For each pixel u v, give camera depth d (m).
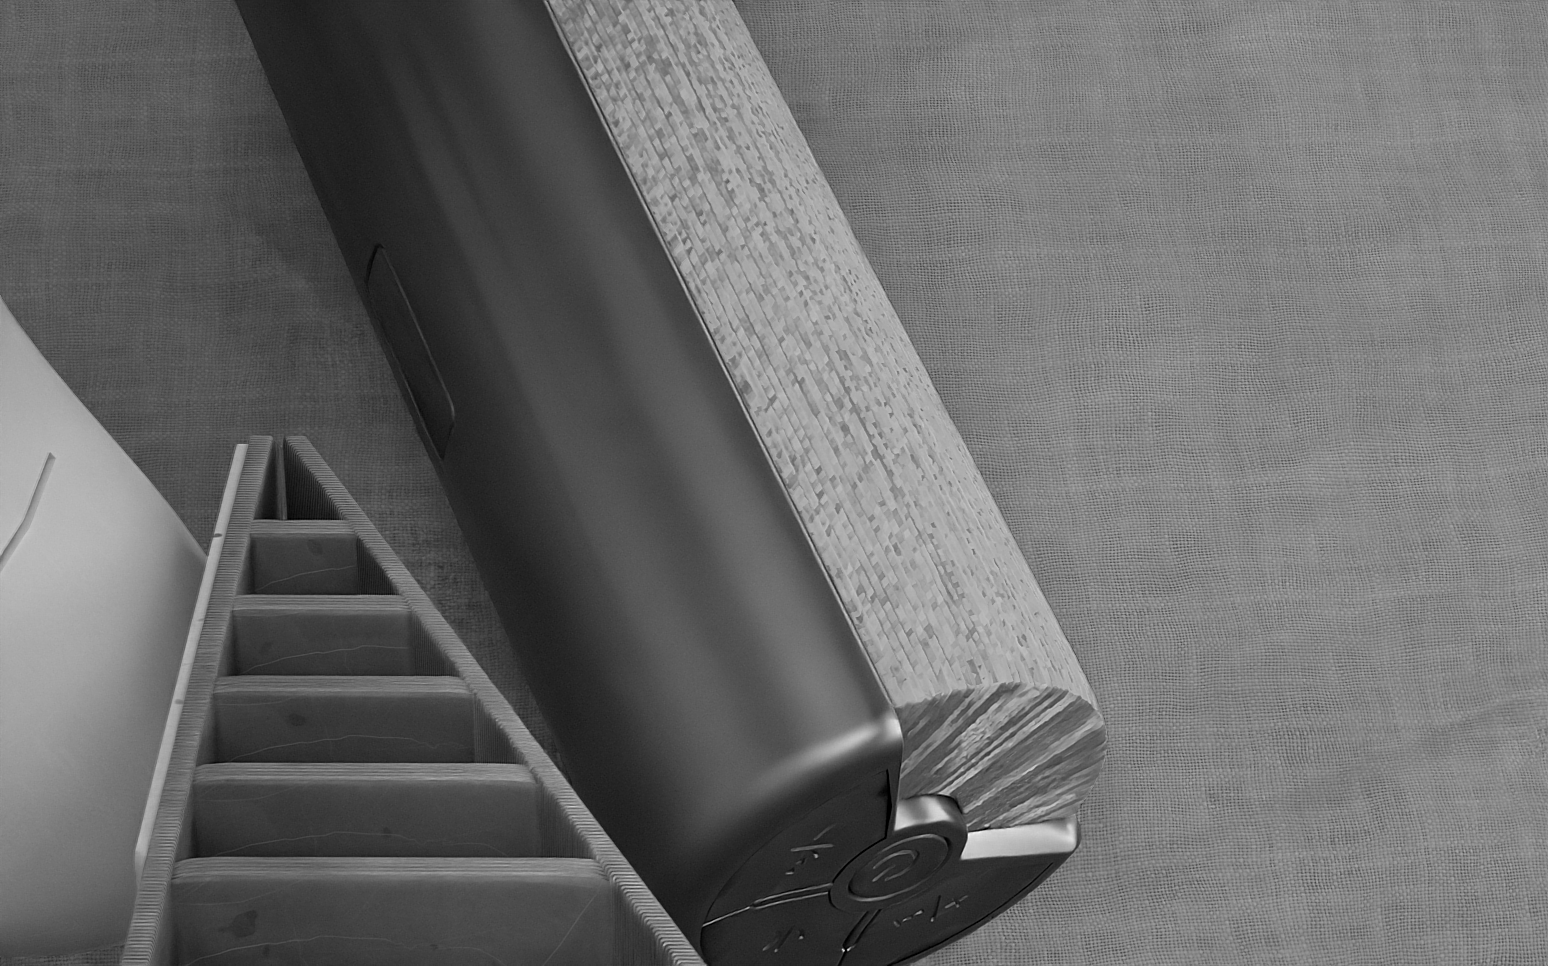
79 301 0.584
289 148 0.607
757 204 0.533
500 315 0.522
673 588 0.498
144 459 0.570
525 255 0.523
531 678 0.522
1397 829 0.574
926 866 0.520
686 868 0.492
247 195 0.601
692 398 0.509
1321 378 0.618
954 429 0.537
